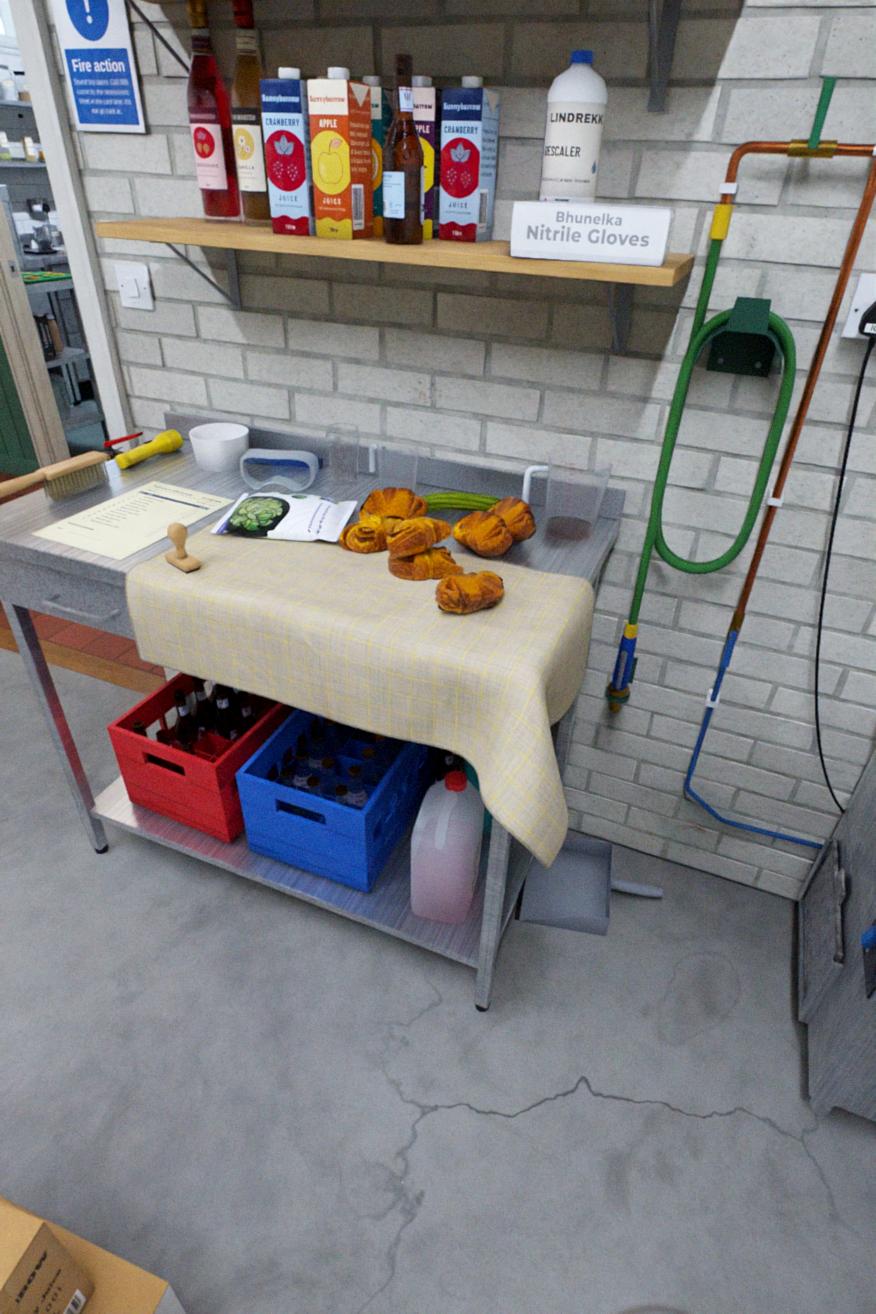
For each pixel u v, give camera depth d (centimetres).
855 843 140.4
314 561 121.9
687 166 109.8
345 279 139.5
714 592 143.3
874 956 114.5
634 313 123.1
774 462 127.2
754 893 178.1
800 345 116.2
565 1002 153.1
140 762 162.7
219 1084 137.2
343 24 117.7
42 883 173.4
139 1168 125.5
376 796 146.0
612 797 181.7
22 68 470.5
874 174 98.2
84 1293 87.2
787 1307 113.0
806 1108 137.3
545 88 111.6
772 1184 126.8
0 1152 126.7
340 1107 134.6
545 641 102.9
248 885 174.9
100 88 137.0
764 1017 151.9
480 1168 127.2
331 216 113.8
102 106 138.6
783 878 174.3
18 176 485.2
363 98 107.2
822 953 139.7
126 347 166.9
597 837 193.9
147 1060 140.4
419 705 105.5
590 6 104.6
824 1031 130.0
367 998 152.4
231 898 171.7
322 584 115.4
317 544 127.3
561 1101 136.8
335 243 111.3
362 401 151.6
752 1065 143.6
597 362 129.4
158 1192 122.7
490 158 114.0
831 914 140.5
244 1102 134.8
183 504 139.7
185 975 155.2
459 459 149.7
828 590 135.1
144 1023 146.4
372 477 155.5
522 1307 111.9
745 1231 121.0
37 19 133.3
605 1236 119.7
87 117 140.9
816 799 159.3
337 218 113.6
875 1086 121.6
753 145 101.5
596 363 129.5
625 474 138.0
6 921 164.5
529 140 116.2
